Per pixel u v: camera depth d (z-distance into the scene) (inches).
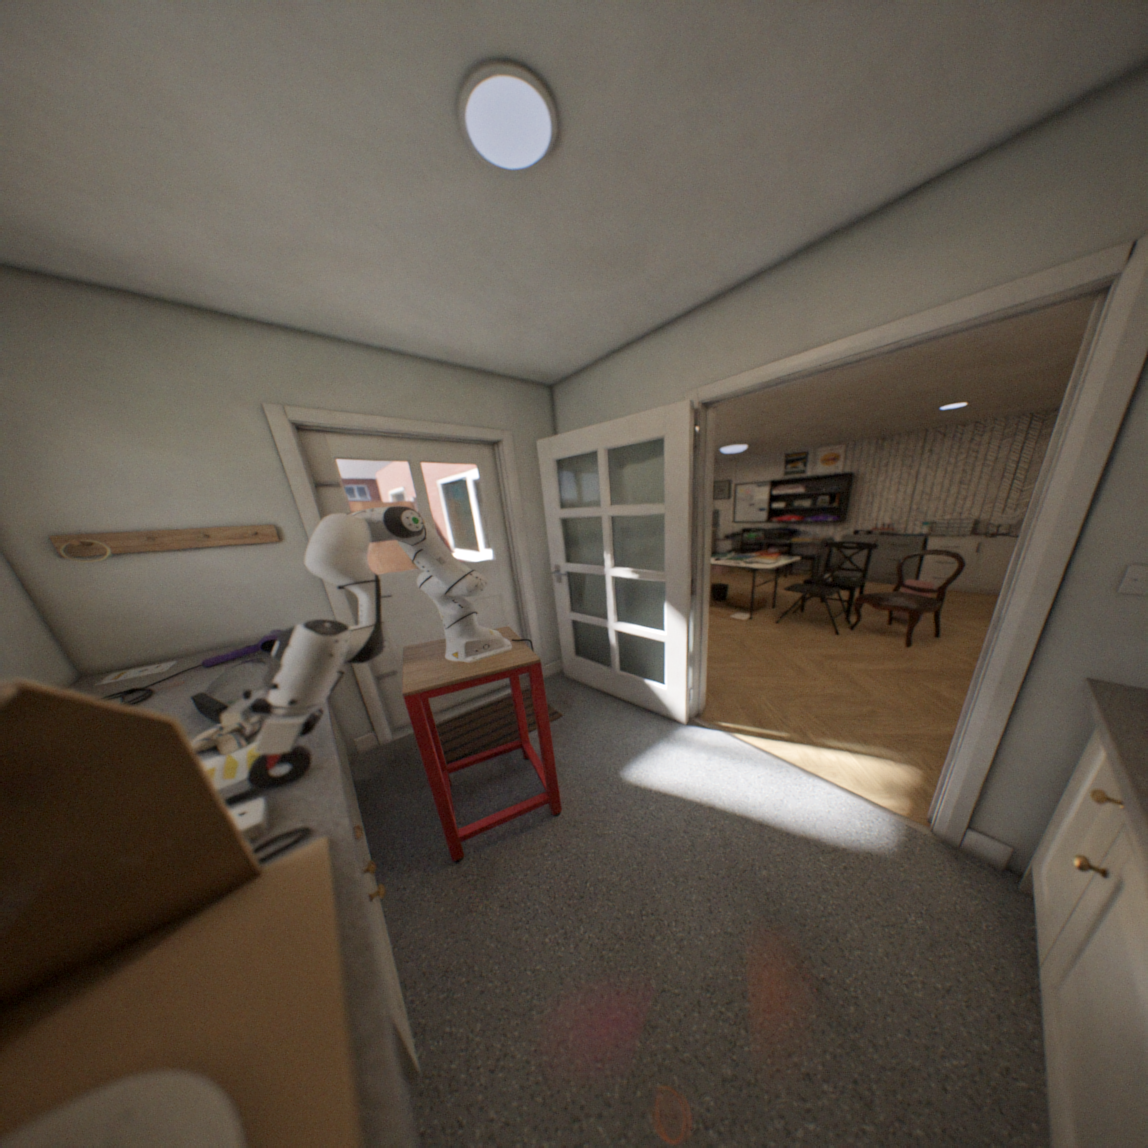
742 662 97.05
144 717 13.73
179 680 41.27
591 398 70.74
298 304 44.89
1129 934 20.30
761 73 23.20
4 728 11.71
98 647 44.57
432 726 53.23
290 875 17.22
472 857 45.78
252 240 34.49
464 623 43.08
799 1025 29.67
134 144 25.43
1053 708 34.84
